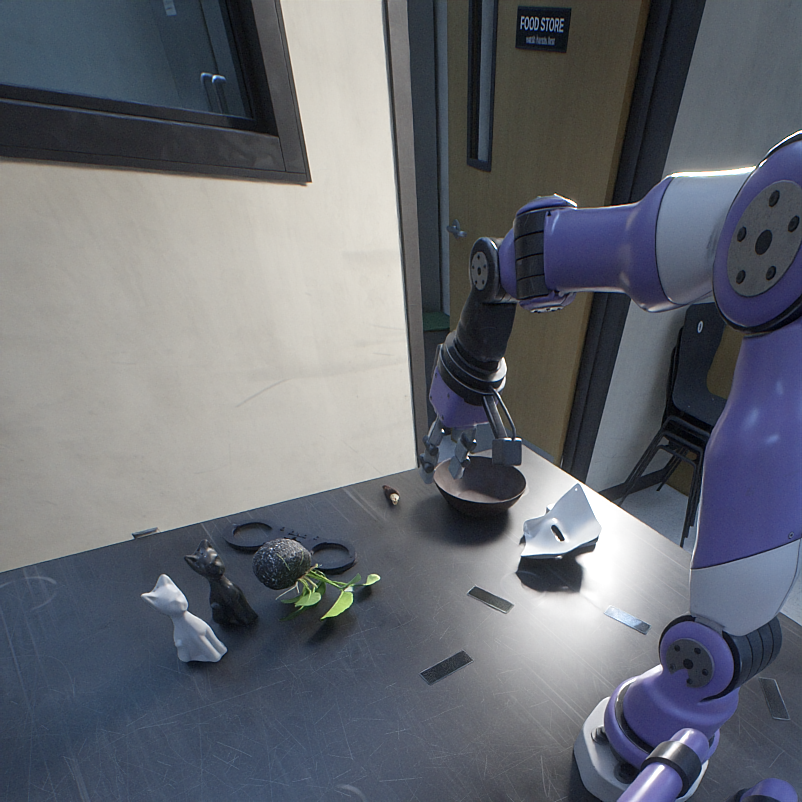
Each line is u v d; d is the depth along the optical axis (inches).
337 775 18.43
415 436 62.49
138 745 18.20
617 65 54.46
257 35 32.42
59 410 39.01
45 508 42.78
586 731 19.04
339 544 27.36
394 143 41.14
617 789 17.72
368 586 25.71
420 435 62.39
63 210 32.41
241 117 36.02
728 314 8.82
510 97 64.94
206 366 43.26
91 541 46.85
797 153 7.08
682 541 96.37
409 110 39.96
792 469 9.43
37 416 38.42
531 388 88.35
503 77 64.30
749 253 8.02
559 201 11.40
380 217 44.03
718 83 56.21
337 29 34.73
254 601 23.91
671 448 90.97
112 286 36.23
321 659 22.04
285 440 52.19
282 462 53.62
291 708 20.13
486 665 23.09
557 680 23.04
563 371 81.16
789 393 8.93
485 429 103.91
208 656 20.82
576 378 81.52
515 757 19.95
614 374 79.01
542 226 11.62
